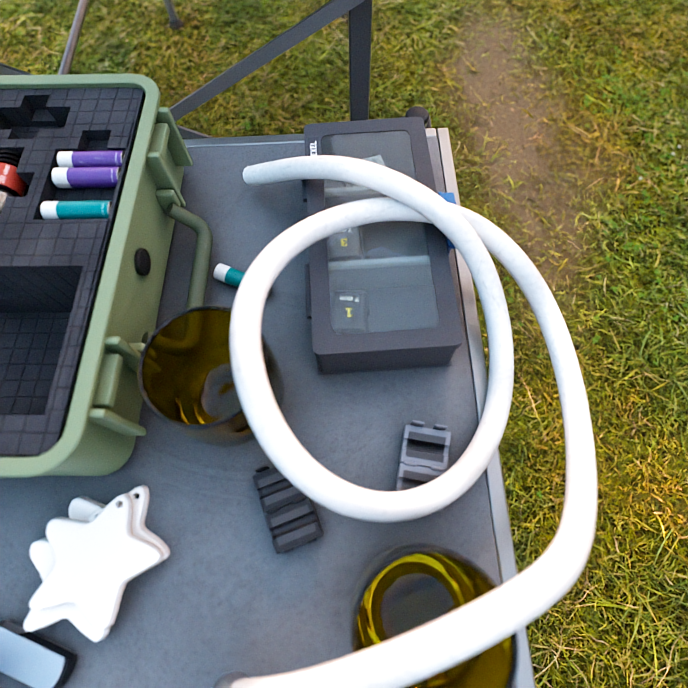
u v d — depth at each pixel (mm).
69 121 339
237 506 311
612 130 1213
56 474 296
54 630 286
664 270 1048
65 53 846
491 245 331
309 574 293
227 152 434
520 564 804
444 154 425
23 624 287
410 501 266
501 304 325
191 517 309
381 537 301
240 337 246
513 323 1002
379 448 323
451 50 1355
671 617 786
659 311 1007
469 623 189
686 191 1127
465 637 186
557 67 1309
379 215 320
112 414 262
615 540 822
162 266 367
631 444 900
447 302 314
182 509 311
